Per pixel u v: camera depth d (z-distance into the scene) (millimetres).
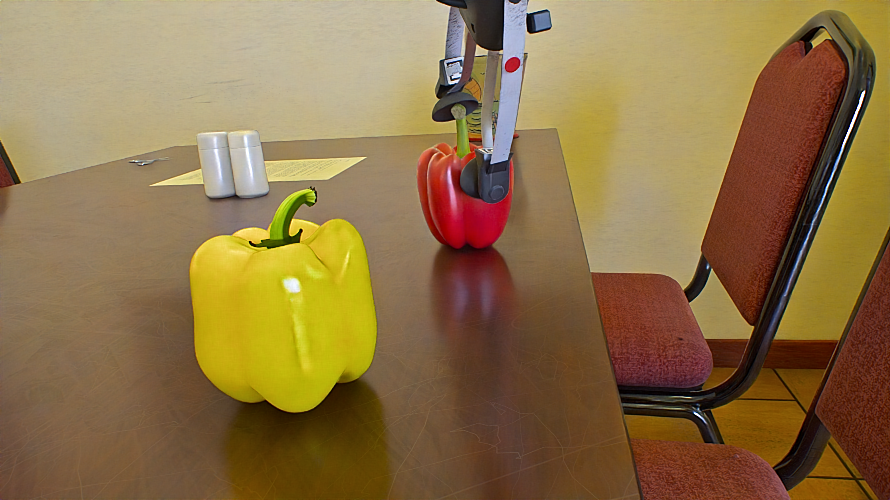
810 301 1631
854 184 1520
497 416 264
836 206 1543
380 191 763
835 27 797
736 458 638
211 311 252
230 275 248
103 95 1760
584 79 1540
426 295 408
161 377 319
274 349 249
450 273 448
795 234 779
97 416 285
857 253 1572
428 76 1598
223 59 1670
